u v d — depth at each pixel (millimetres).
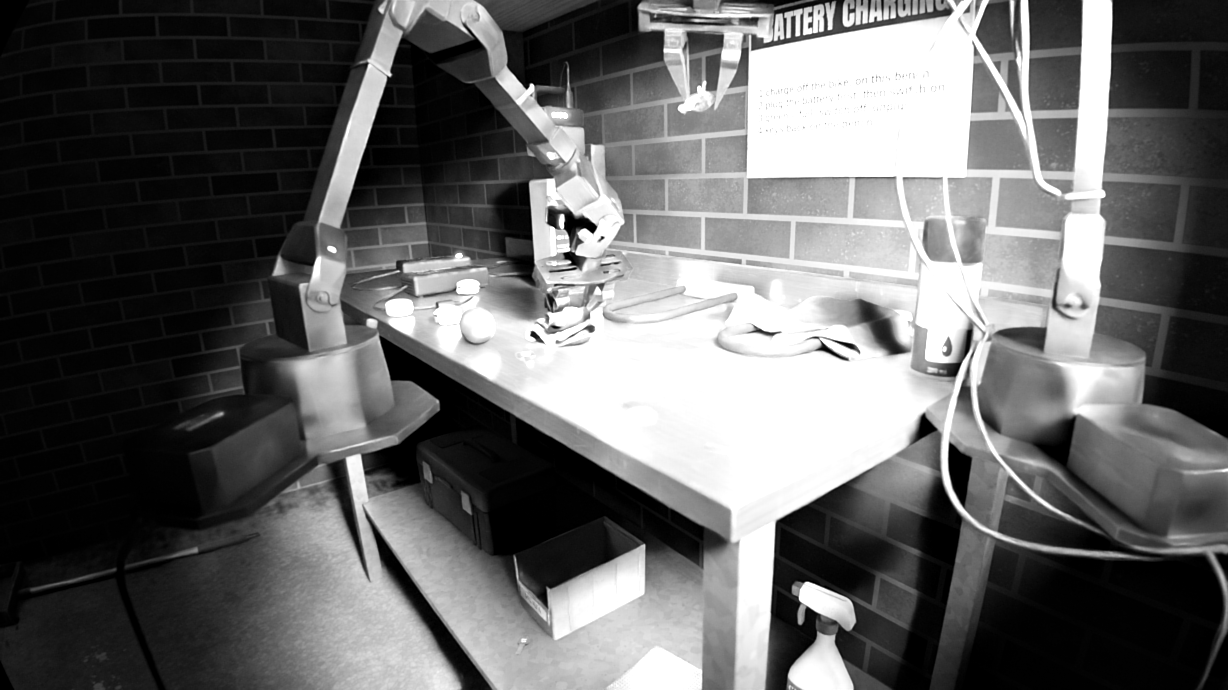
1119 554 357
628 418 578
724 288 1110
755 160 1088
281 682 1369
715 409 597
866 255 962
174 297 1929
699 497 444
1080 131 441
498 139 1832
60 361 1736
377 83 541
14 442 1672
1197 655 673
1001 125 766
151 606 1602
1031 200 756
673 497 469
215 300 2014
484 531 1439
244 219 2022
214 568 1801
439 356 823
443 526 1586
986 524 823
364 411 542
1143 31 614
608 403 618
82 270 1734
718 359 764
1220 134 578
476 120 1923
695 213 1241
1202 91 582
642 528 1619
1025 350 480
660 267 1324
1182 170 617
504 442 1661
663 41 1216
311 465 478
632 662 1121
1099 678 780
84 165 1677
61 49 1547
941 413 550
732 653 481
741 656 482
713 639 497
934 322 657
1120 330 702
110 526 1909
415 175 2372
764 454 493
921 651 1012
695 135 1199
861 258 970
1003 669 896
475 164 1986
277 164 2052
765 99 1045
